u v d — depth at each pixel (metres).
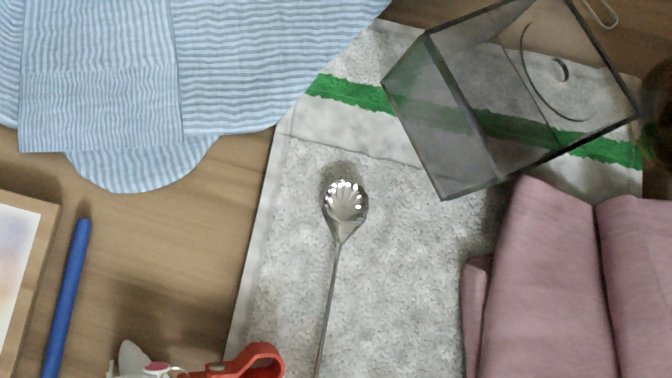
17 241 0.323
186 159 0.344
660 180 0.322
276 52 0.355
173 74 0.357
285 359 0.298
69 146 0.346
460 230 0.318
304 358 0.297
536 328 0.283
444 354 0.292
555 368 0.273
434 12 0.376
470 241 0.315
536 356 0.278
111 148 0.344
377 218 0.324
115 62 0.362
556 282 0.291
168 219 0.335
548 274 0.293
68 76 0.362
